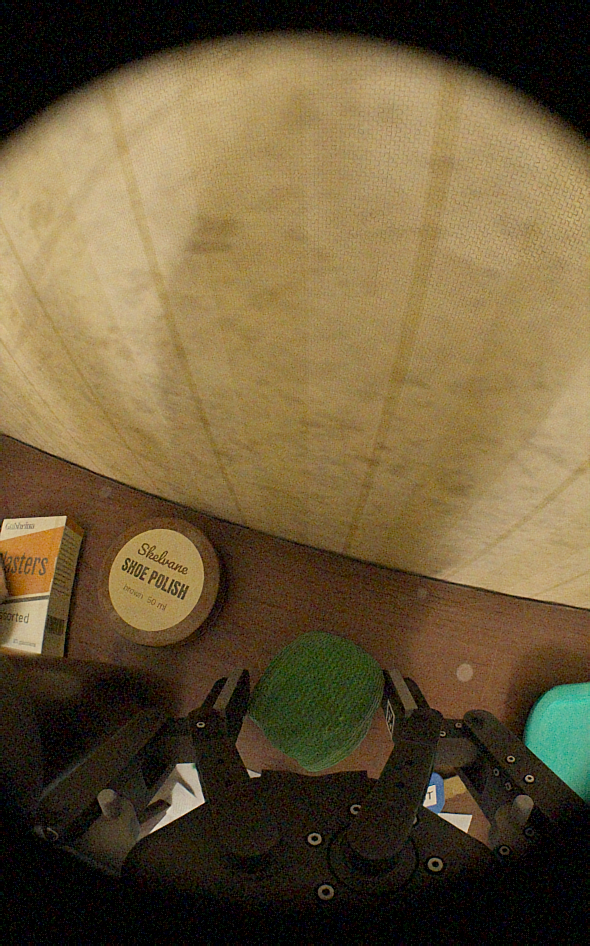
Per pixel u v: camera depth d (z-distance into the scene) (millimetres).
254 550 187
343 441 102
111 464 199
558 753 98
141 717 82
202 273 65
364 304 61
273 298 67
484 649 145
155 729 77
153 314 80
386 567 184
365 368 75
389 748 120
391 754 63
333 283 59
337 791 56
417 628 156
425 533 134
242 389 97
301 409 96
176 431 131
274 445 116
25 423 204
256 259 59
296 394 91
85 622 158
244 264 61
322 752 97
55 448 223
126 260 65
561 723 108
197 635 145
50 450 235
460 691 133
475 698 129
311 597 170
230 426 115
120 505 207
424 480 104
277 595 171
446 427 81
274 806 51
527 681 130
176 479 177
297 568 180
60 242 62
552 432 67
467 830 85
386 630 157
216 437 125
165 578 153
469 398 71
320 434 103
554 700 105
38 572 152
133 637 134
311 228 50
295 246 54
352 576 176
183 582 152
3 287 81
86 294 78
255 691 120
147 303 77
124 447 166
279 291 65
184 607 144
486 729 70
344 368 78
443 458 92
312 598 170
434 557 152
